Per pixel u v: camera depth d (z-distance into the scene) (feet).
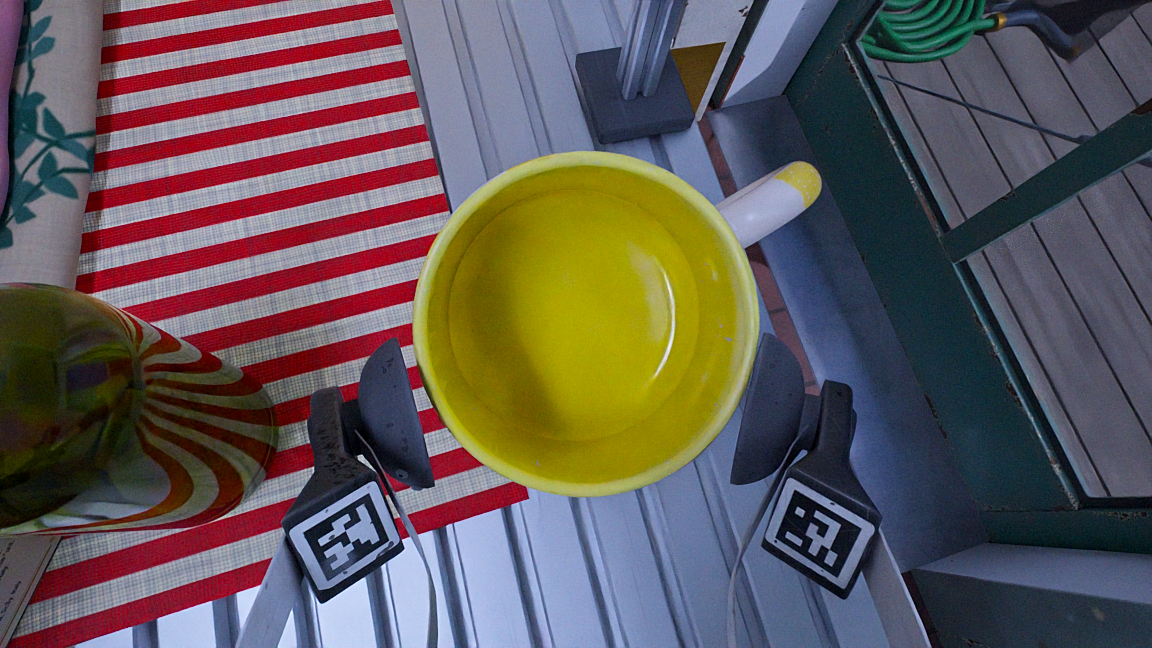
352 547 0.402
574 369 0.726
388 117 1.144
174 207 1.053
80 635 0.853
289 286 1.030
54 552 0.877
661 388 0.723
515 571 0.935
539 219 0.709
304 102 1.138
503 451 0.521
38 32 1.059
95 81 1.072
